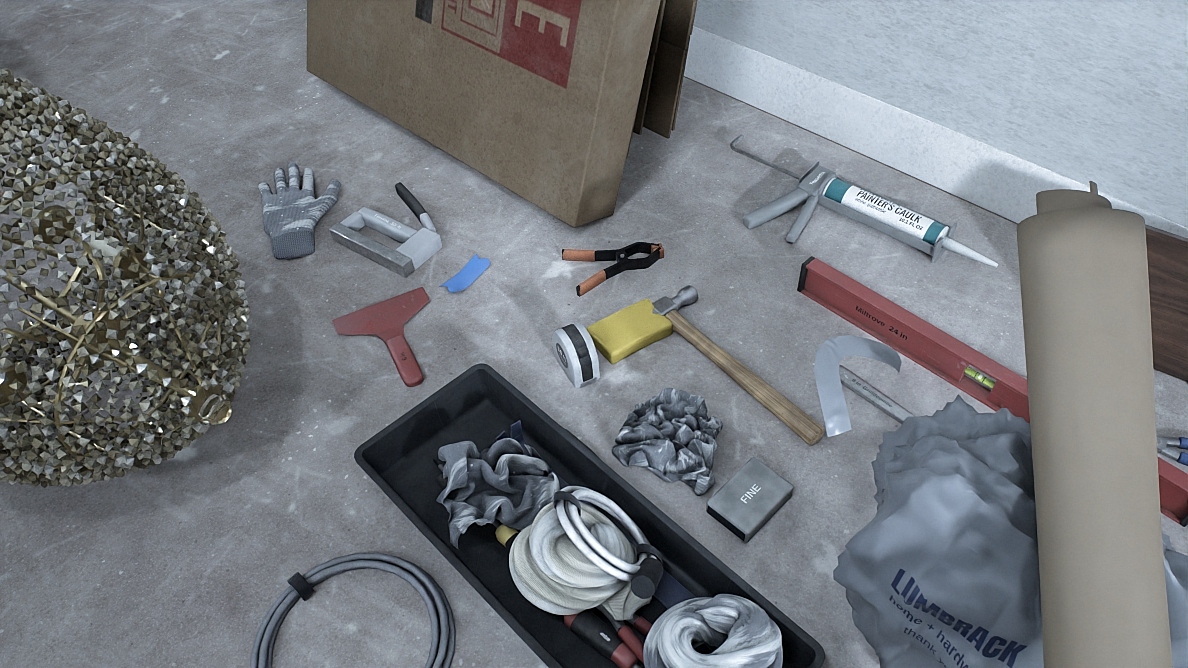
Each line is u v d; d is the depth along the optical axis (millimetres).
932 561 791
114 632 998
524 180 1448
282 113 1741
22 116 983
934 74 1391
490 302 1346
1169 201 1239
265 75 1847
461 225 1476
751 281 1355
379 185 1562
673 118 1623
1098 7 1155
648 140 1622
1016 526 732
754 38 1608
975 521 754
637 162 1577
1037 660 764
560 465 1131
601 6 1226
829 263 1375
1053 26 1213
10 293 1408
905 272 1355
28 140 944
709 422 1114
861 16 1423
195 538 1081
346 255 1435
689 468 1087
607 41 1239
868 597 876
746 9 1581
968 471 761
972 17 1290
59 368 1281
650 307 1289
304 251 1437
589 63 1274
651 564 939
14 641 994
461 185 1551
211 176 1604
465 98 1482
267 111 1748
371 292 1372
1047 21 1215
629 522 1014
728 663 839
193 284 1267
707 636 890
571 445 1083
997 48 1291
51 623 1008
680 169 1557
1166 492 1034
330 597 1020
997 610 767
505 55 1385
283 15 2032
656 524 1017
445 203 1518
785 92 1614
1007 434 756
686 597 995
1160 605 652
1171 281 1142
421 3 1480
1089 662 643
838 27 1466
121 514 1109
